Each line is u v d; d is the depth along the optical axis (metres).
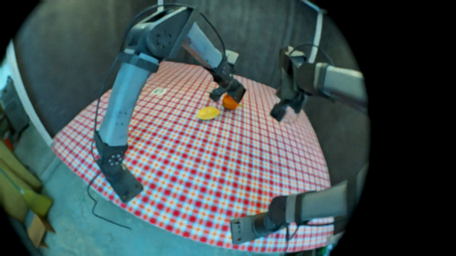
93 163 0.393
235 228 0.268
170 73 0.924
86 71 0.530
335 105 0.369
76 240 0.635
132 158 0.421
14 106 1.047
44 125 0.389
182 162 0.421
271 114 0.324
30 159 1.062
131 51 0.194
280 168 0.403
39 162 1.073
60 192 0.906
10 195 0.392
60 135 0.466
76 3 0.257
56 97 0.414
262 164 0.418
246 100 0.718
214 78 0.437
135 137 0.485
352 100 0.059
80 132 0.487
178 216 0.304
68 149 0.419
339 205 0.059
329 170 0.356
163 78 0.855
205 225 0.287
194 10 0.173
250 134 0.522
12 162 0.495
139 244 0.743
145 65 0.210
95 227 0.771
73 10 0.272
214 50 0.305
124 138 0.279
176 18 0.173
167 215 0.304
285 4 0.407
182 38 0.205
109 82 0.722
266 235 0.240
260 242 0.235
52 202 0.784
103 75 0.651
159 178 0.379
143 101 0.652
